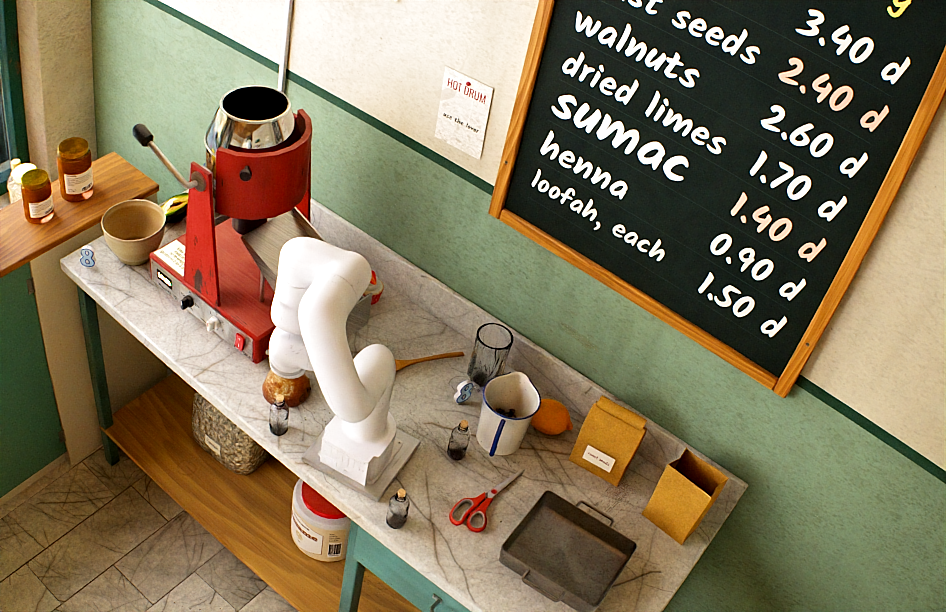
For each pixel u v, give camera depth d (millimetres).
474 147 1902
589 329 1951
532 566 1754
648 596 1744
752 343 1688
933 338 1447
